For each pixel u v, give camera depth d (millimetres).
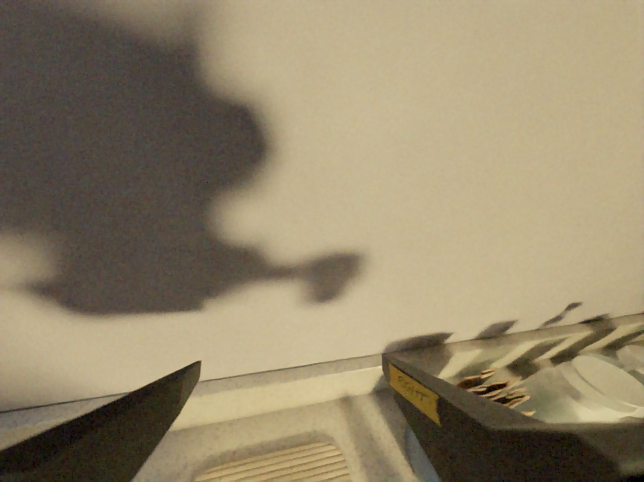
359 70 77
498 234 149
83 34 60
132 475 60
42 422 167
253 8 63
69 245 97
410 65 79
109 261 106
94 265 106
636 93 103
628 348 216
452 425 62
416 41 75
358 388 255
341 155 95
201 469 204
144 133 77
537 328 285
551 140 110
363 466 213
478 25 75
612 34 85
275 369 216
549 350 308
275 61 71
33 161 76
